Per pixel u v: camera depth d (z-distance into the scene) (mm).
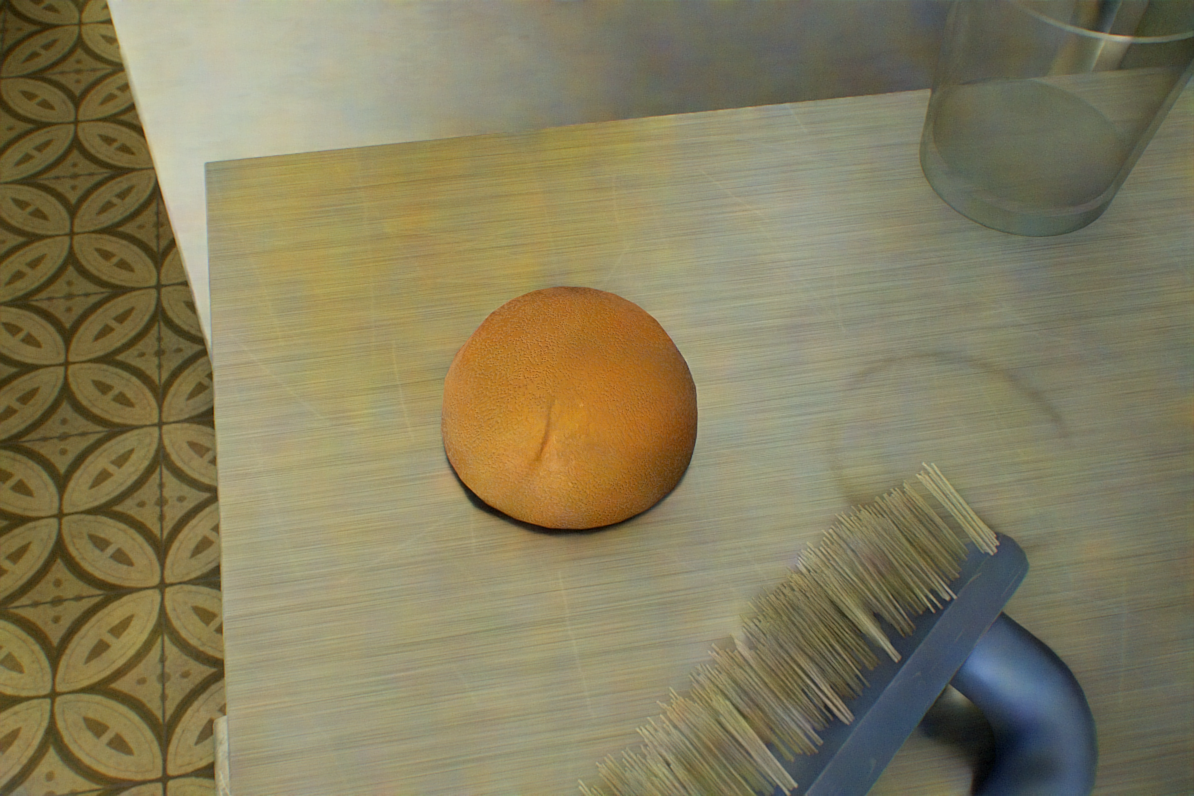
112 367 1520
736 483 377
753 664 277
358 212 434
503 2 841
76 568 1365
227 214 431
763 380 399
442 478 374
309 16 822
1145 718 339
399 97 885
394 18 835
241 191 438
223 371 393
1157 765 332
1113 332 416
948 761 330
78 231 1642
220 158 898
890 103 476
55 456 1445
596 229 433
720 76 924
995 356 408
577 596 354
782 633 294
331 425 383
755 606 354
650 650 345
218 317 406
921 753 331
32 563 1367
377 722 331
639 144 458
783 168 454
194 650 1316
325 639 343
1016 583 303
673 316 413
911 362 405
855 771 267
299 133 893
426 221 433
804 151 459
